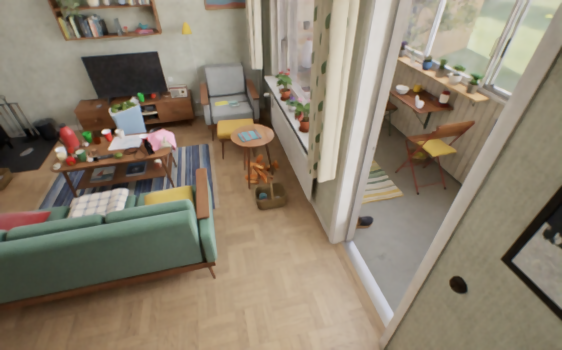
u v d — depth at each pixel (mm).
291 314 2086
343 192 2166
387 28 1464
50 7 3174
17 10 3267
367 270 2357
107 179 2973
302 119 2671
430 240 2593
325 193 2519
